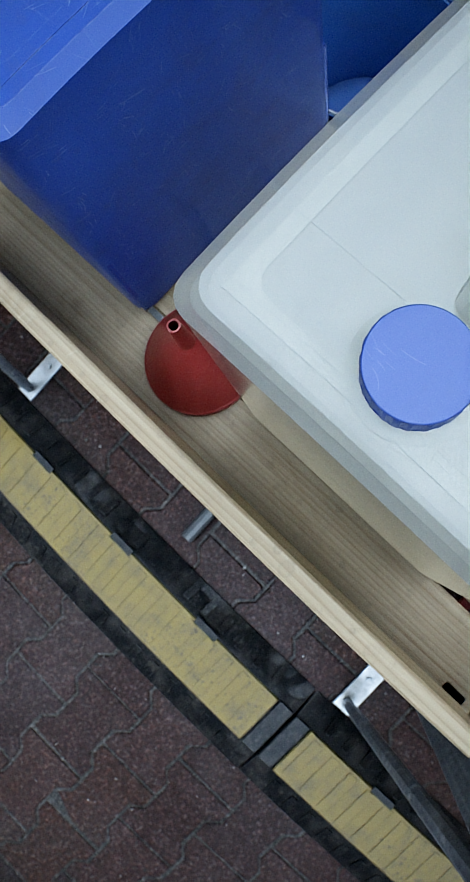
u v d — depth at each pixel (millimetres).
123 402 603
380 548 681
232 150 610
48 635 1534
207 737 1461
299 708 1447
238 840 1435
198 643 1444
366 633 558
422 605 670
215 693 1429
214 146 580
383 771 1391
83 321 744
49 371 1588
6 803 1507
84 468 1544
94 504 1516
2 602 1555
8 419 1557
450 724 542
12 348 1613
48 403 1587
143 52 421
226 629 1456
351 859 1380
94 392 608
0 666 1542
